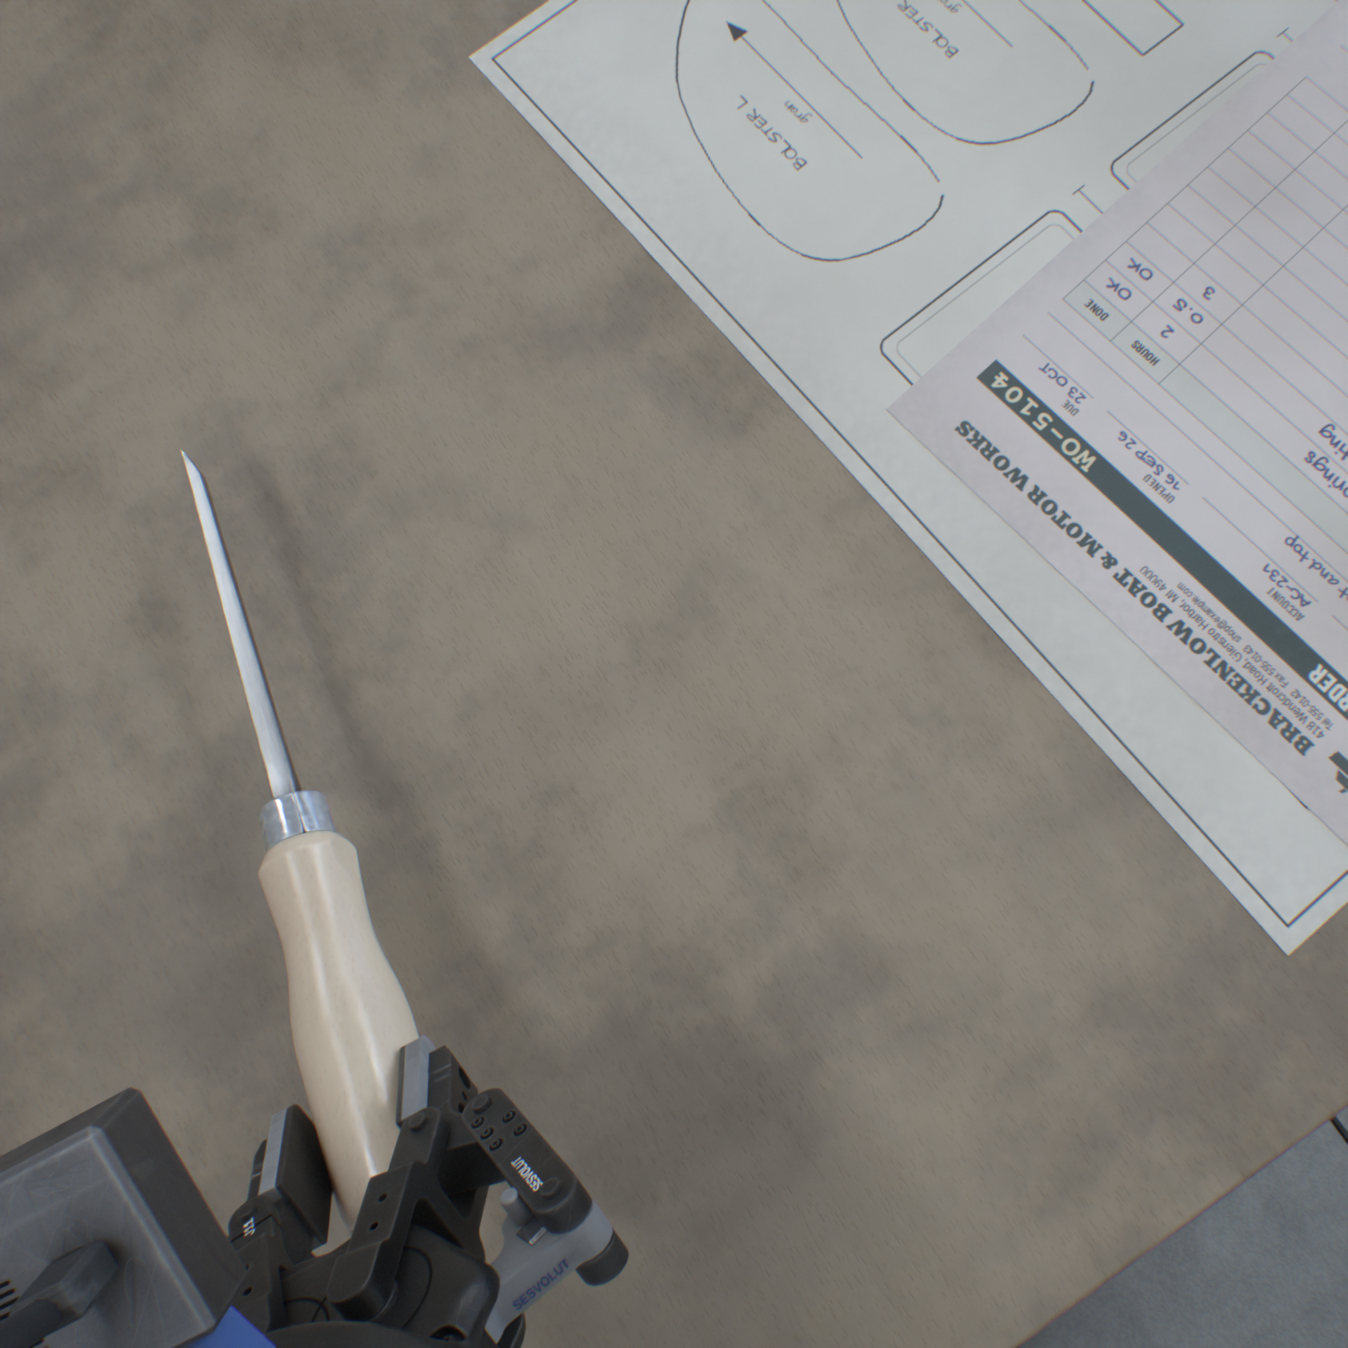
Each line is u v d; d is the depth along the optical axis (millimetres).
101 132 631
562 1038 529
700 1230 511
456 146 622
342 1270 380
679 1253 509
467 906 542
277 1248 416
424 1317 367
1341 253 593
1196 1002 523
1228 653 554
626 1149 519
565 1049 528
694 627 565
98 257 616
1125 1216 506
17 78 640
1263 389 580
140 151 628
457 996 534
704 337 596
